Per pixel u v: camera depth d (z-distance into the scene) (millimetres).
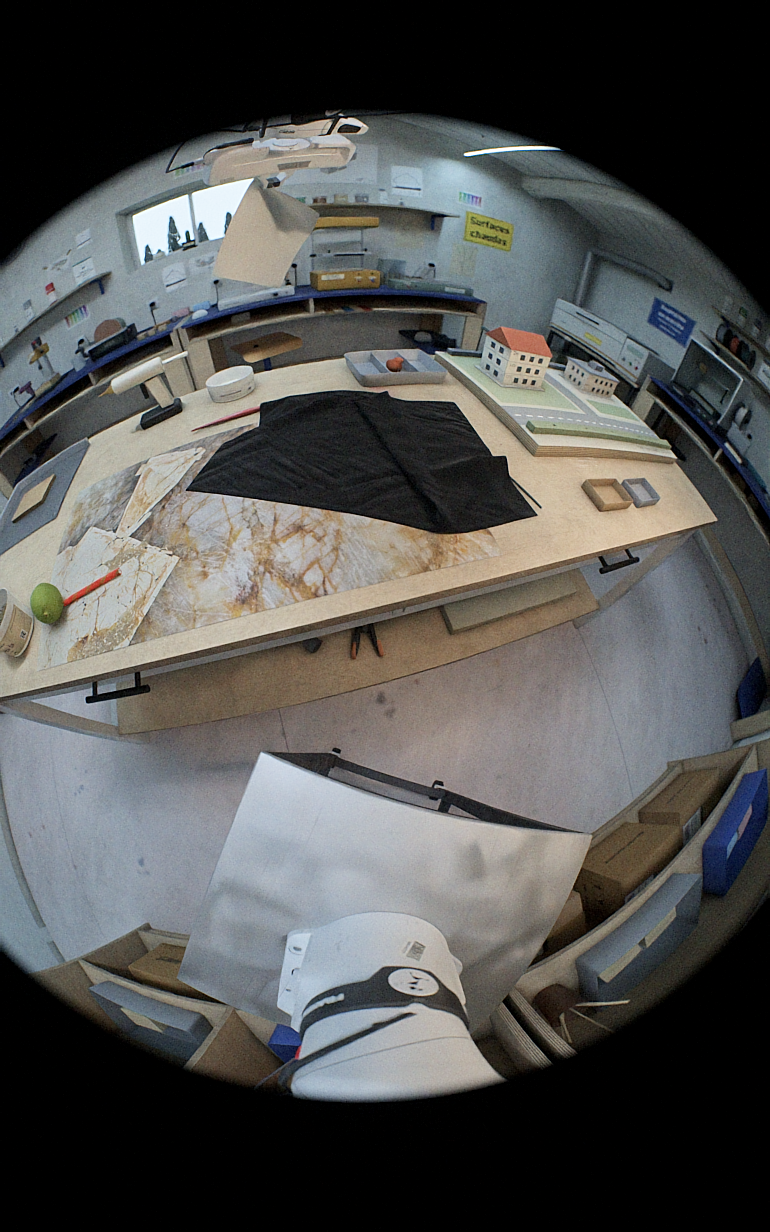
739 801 291
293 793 264
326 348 1840
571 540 399
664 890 263
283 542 389
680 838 470
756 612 960
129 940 436
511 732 1022
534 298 1488
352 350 1901
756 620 963
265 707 876
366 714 1062
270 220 201
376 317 1667
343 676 920
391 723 1049
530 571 384
